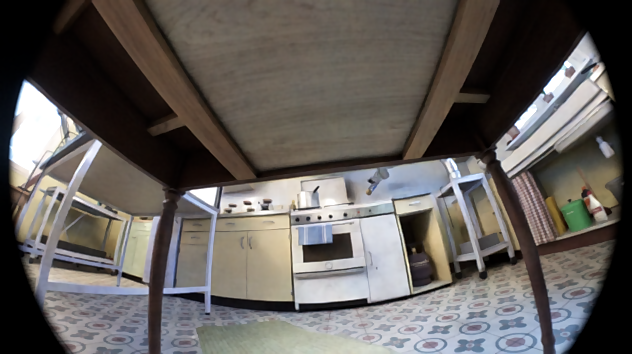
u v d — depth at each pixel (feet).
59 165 1.607
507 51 0.707
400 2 0.417
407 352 1.266
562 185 2.395
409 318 2.252
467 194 4.979
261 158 1.199
